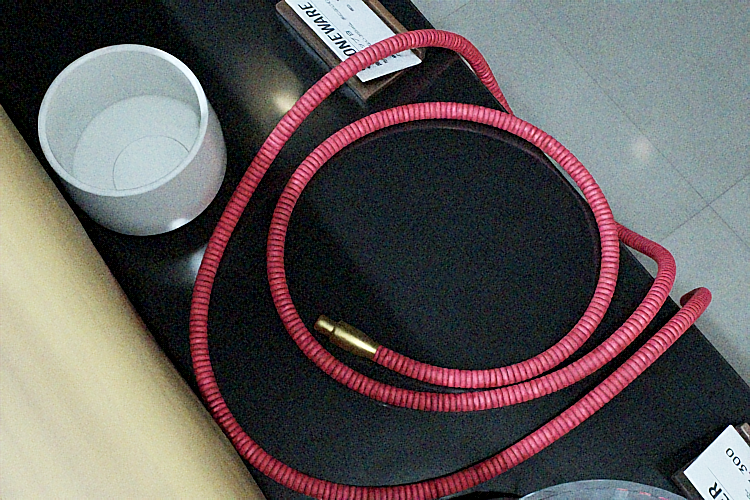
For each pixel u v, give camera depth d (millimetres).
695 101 1292
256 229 501
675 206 1241
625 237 564
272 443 464
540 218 505
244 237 499
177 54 534
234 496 202
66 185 436
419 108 515
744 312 1195
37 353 204
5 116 239
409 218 504
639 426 470
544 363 469
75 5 543
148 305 486
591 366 462
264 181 510
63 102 457
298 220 503
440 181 511
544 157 517
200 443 206
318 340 481
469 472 452
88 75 460
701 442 468
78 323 208
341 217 504
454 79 532
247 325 483
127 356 209
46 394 202
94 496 195
